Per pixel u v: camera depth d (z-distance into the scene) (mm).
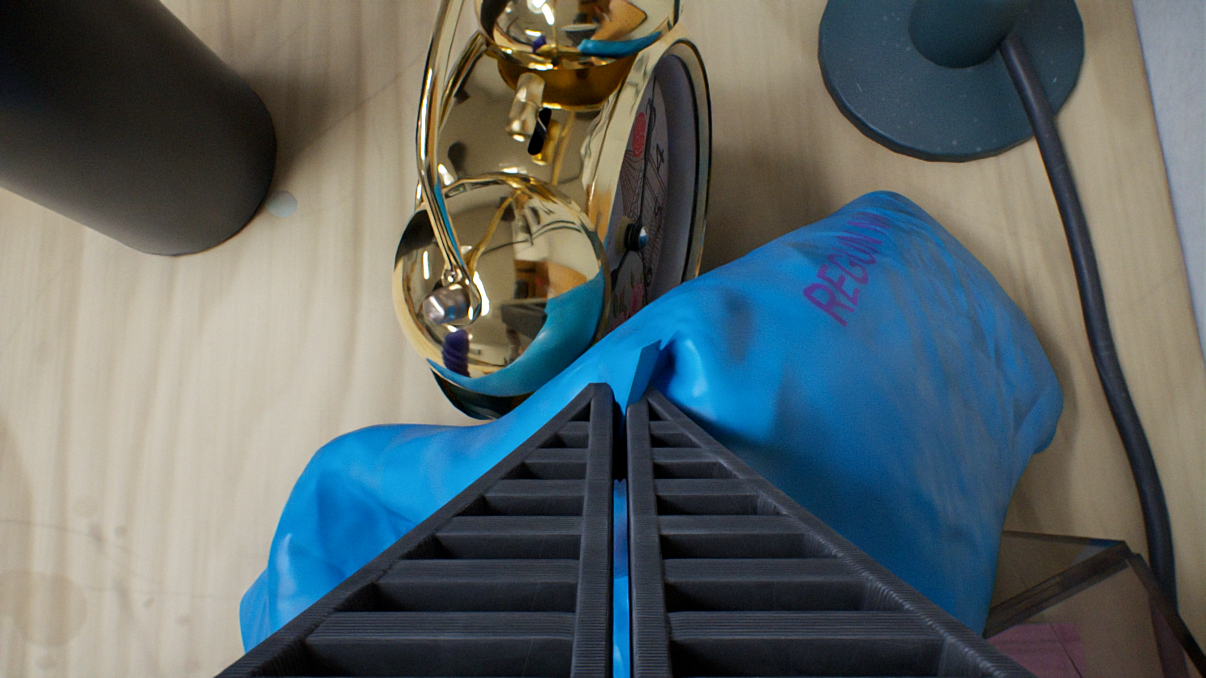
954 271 205
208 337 288
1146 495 243
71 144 217
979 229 269
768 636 71
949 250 214
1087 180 269
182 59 241
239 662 68
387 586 80
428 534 87
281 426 278
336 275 288
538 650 72
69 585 275
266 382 282
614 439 131
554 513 96
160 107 233
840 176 277
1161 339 256
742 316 132
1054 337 259
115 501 279
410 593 80
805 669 72
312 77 305
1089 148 271
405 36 304
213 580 270
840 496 132
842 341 143
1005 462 184
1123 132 271
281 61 307
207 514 275
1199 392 252
